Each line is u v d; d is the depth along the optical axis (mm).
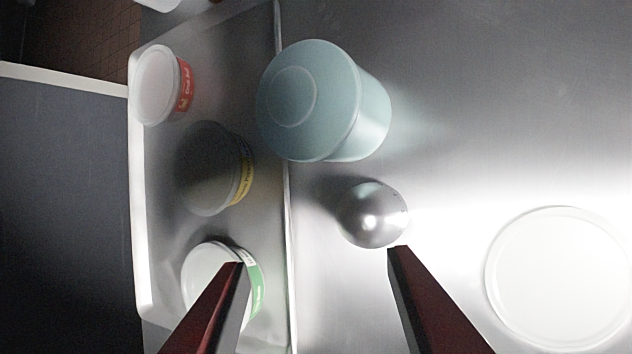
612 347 218
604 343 222
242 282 78
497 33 268
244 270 81
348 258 344
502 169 267
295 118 255
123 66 2292
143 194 541
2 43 3576
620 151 221
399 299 69
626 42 215
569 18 237
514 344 259
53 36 3212
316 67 260
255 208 409
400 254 76
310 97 247
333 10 354
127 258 1742
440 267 294
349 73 248
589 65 231
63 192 1472
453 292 288
